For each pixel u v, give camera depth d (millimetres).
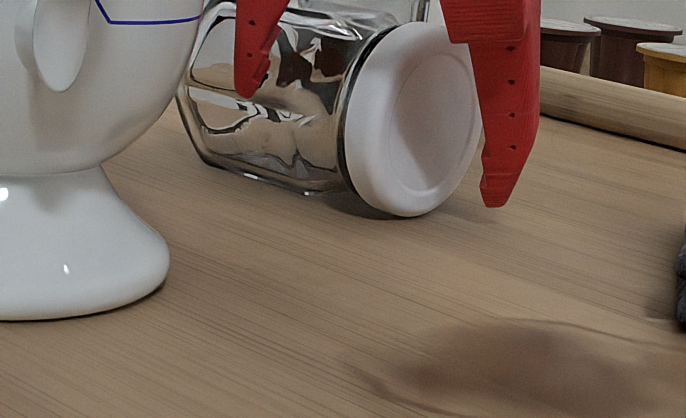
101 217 271
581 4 781
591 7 777
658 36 633
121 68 251
